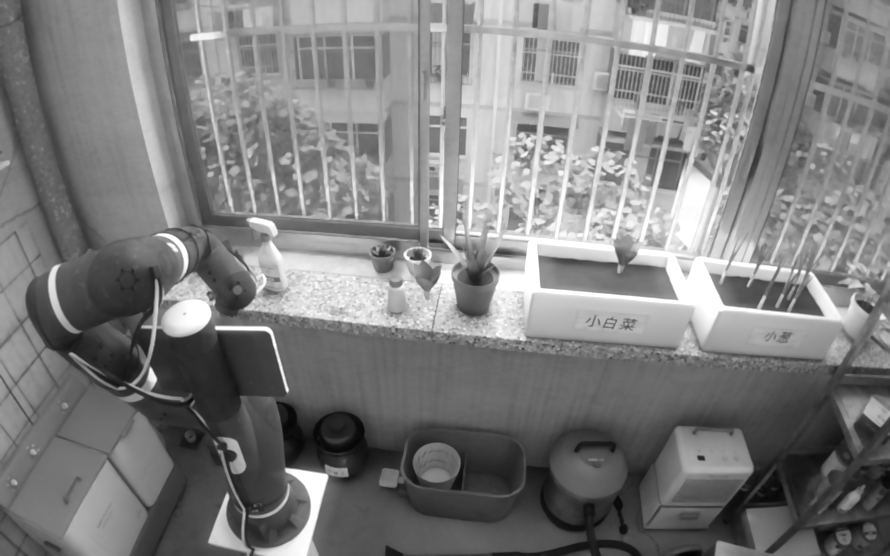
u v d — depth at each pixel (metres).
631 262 1.459
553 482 1.779
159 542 1.736
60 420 1.520
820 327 1.205
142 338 0.776
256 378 0.833
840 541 1.462
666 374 1.670
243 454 0.887
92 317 0.600
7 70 1.108
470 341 1.400
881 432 0.988
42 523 1.197
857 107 1.086
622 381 1.719
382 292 1.530
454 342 1.411
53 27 1.167
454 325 1.416
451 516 1.891
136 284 0.597
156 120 1.432
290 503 1.053
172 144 1.513
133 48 1.244
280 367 0.829
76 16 1.146
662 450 1.777
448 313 1.456
